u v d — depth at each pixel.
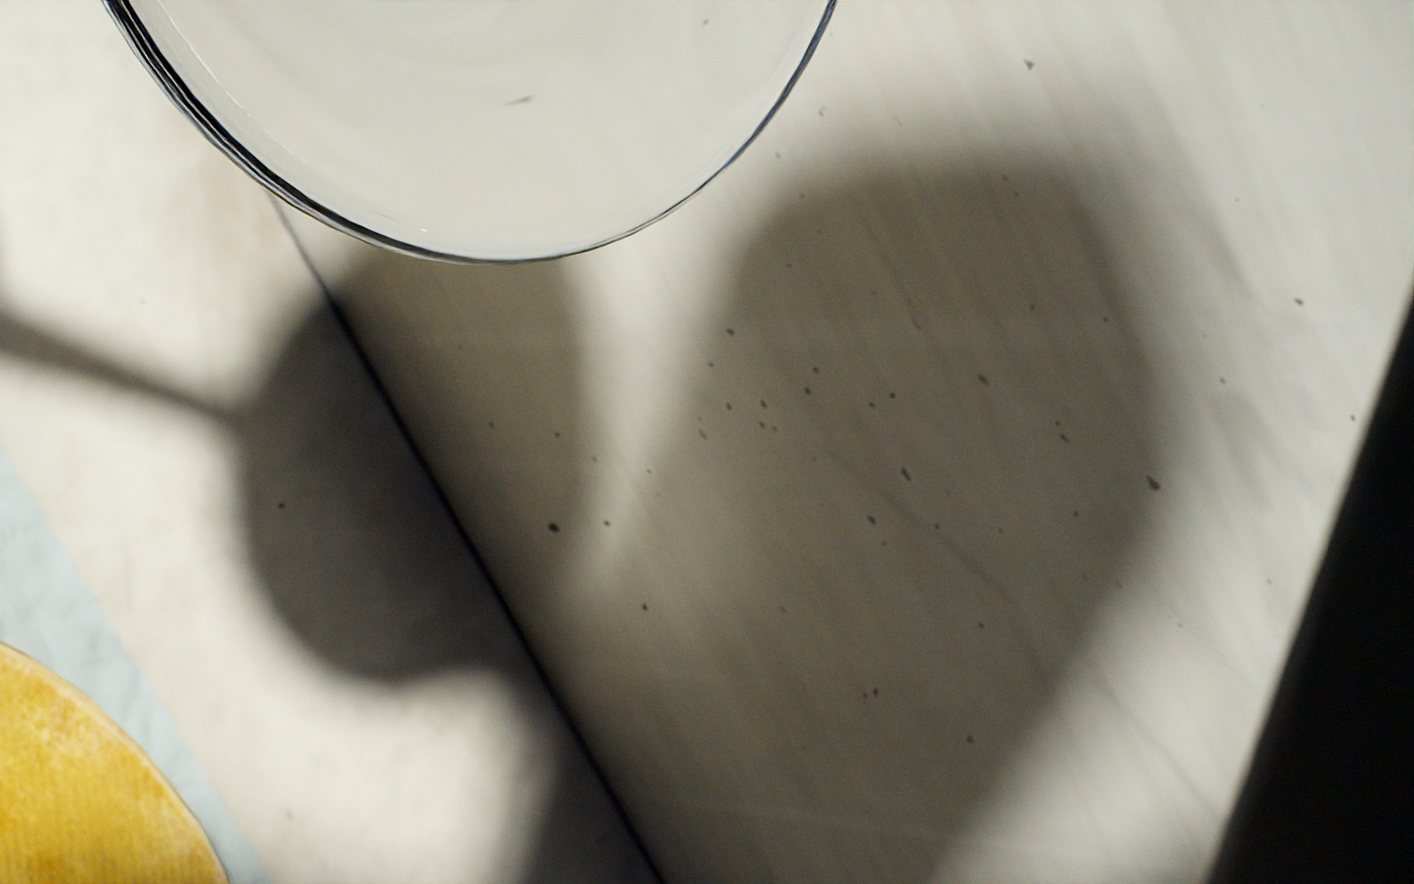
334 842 0.464
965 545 0.413
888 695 0.441
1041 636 0.414
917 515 0.415
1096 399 0.383
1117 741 0.418
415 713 0.472
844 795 0.461
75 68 0.435
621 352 0.431
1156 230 0.361
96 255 0.438
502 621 0.482
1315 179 0.343
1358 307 0.350
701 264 0.411
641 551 0.455
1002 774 0.436
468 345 0.450
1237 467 0.376
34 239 0.432
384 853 0.469
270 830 0.457
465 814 0.478
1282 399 0.365
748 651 0.454
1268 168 0.346
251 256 0.453
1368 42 0.329
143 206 0.442
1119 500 0.391
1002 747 0.433
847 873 0.472
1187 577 0.392
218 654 0.451
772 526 0.434
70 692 0.402
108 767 0.406
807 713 0.454
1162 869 0.428
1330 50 0.332
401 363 0.462
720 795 0.480
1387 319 0.349
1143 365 0.375
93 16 0.437
